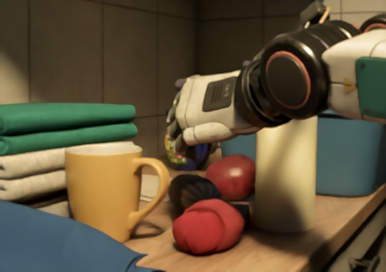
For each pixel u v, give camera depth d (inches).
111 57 42.75
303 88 15.13
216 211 21.30
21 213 19.87
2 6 32.67
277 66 15.65
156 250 21.88
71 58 38.69
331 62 14.28
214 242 20.76
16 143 21.92
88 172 21.47
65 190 25.50
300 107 15.67
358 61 13.46
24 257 17.91
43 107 25.98
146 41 46.85
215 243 20.87
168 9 49.59
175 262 20.41
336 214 27.64
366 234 33.41
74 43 38.85
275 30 50.20
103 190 21.58
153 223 26.10
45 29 36.17
